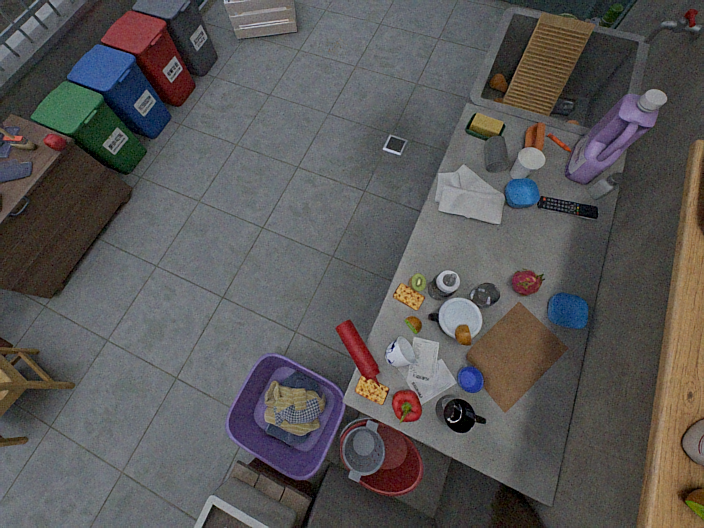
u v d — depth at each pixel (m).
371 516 1.173
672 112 0.945
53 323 1.836
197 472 1.545
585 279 0.956
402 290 0.967
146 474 1.554
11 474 1.587
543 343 0.901
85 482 1.558
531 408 0.850
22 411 1.684
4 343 1.771
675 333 0.466
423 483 1.479
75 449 1.609
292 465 1.410
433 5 2.537
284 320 1.767
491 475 0.805
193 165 2.150
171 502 1.510
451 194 1.014
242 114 2.274
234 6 2.292
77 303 1.868
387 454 1.522
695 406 0.434
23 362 1.770
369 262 1.852
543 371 0.876
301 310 1.781
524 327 0.919
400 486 1.314
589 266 0.968
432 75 2.296
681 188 0.790
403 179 2.023
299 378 1.627
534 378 0.872
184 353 1.738
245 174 2.103
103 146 1.903
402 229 1.909
